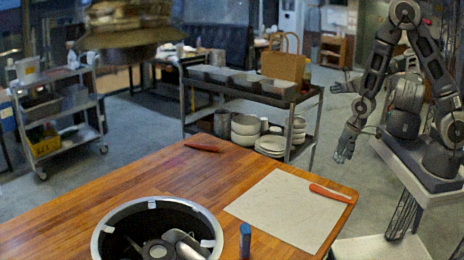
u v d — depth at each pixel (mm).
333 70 6702
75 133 2486
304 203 867
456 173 621
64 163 2351
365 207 1899
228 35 4177
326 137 3029
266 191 929
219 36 4286
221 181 985
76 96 2203
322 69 6705
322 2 6686
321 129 3230
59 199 819
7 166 2185
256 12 6690
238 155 1159
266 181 983
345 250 1307
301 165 2477
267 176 1013
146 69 4580
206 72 1613
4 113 1662
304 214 817
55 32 2813
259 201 879
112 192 890
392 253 1237
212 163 1096
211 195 909
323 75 6040
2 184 1900
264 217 808
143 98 4178
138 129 3116
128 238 831
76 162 2385
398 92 854
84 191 878
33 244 608
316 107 3958
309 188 922
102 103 2849
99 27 410
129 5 396
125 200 857
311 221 786
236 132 1586
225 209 840
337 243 1360
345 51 6836
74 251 623
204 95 4282
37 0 2686
